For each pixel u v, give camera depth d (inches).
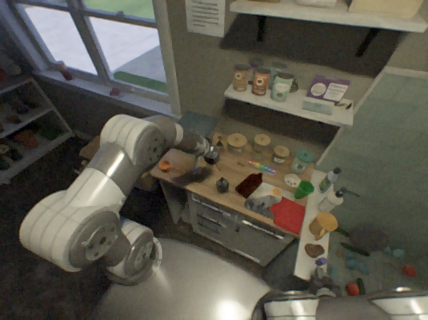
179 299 17.41
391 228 52.83
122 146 11.93
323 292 25.75
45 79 79.10
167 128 15.16
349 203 53.17
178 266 19.15
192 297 17.51
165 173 47.35
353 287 49.85
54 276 64.31
